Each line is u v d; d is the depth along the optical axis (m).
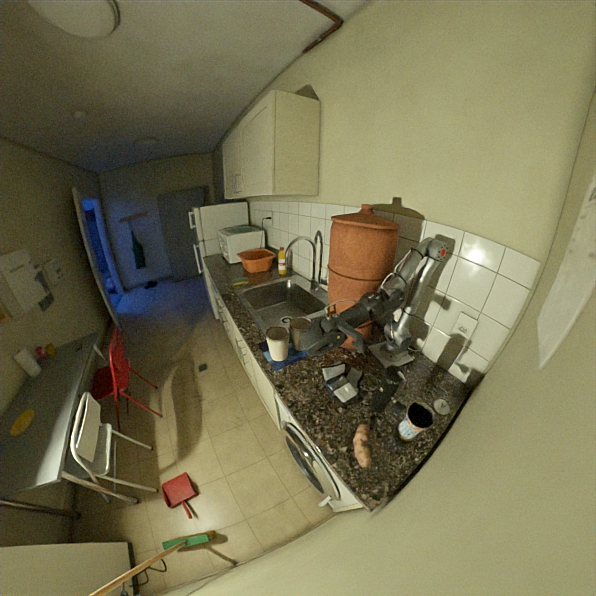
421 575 0.053
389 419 0.535
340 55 0.479
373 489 0.359
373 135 0.626
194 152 2.802
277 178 0.887
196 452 1.093
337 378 0.611
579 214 0.115
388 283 0.581
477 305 0.528
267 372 0.702
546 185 0.220
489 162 0.335
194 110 1.221
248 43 0.478
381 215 0.761
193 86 0.805
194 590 0.220
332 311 0.755
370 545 0.160
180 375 1.687
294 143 0.825
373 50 0.367
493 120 0.252
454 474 0.185
